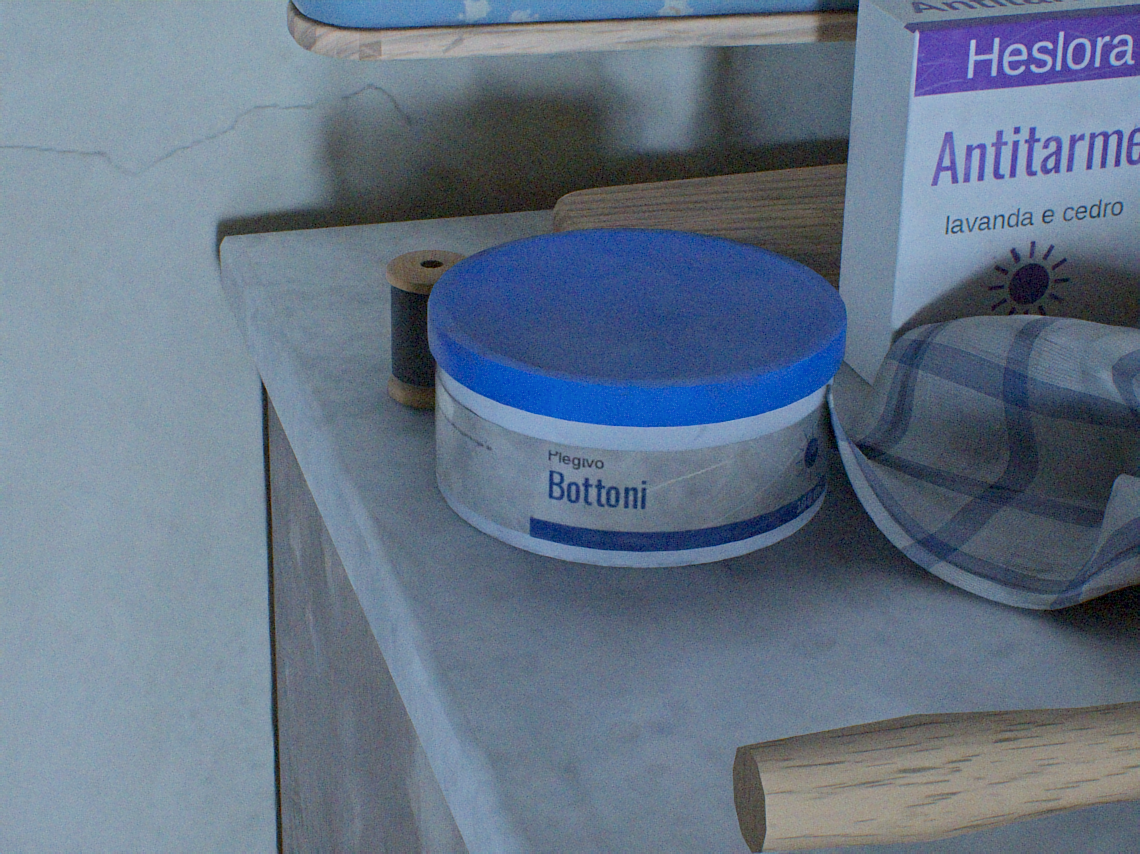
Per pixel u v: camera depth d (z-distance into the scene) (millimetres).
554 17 818
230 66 927
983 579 696
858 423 778
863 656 663
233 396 981
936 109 770
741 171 1002
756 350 704
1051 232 802
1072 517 732
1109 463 740
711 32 830
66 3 900
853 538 722
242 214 951
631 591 692
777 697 644
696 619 679
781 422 701
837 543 719
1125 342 719
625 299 735
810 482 722
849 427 777
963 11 776
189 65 922
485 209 978
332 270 897
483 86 958
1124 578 669
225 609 1019
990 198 789
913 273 791
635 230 781
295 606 945
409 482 749
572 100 970
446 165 967
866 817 544
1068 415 736
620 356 698
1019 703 643
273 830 1068
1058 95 782
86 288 946
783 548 716
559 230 916
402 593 689
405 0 804
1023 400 745
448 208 974
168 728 1034
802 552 714
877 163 791
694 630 673
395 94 949
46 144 919
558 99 968
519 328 715
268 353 846
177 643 1019
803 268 756
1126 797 564
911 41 760
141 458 981
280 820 1067
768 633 673
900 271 789
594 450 689
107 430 973
